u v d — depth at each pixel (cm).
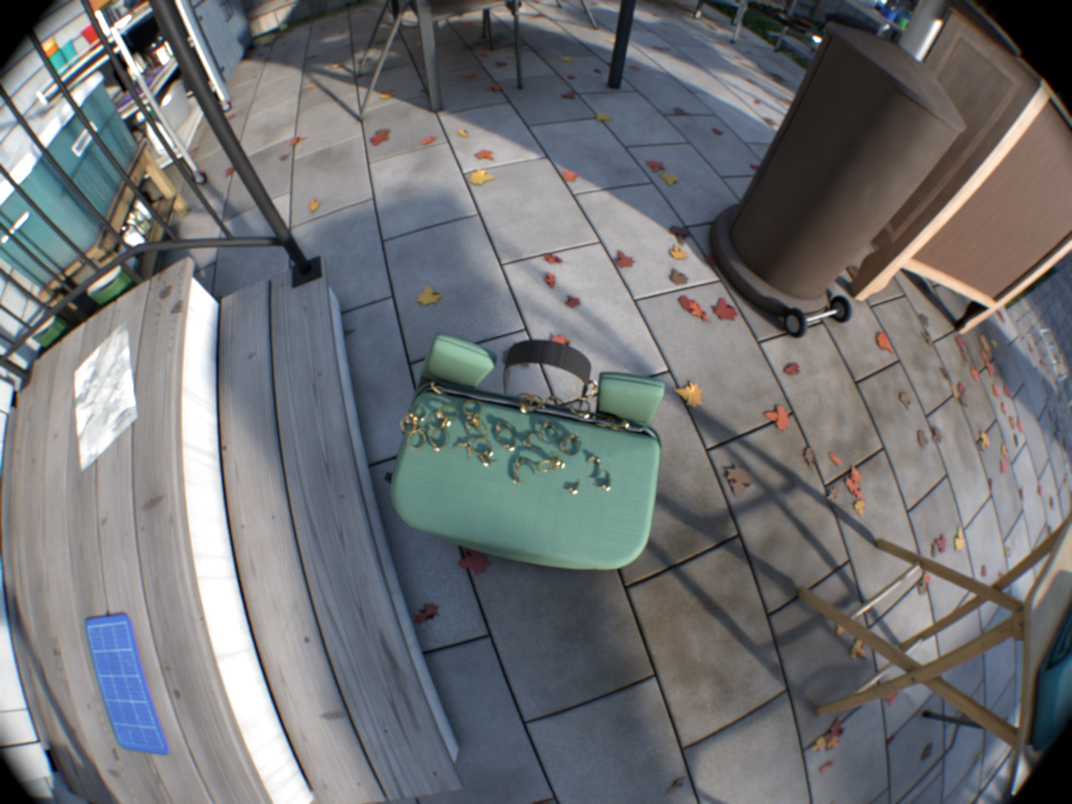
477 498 41.4
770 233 92.5
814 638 78.9
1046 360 114.9
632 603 83.3
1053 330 125.8
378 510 88.6
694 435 96.3
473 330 104.6
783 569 85.2
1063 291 149.4
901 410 99.7
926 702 67.5
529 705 75.7
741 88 161.6
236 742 41.3
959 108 46.9
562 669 78.6
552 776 69.5
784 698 74.0
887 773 60.5
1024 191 44.9
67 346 64.0
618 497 41.8
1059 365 115.3
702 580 84.8
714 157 134.1
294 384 79.9
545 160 128.4
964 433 97.6
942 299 118.4
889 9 79.1
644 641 80.4
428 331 104.4
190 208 125.7
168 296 67.5
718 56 177.1
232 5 139.2
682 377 101.4
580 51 165.0
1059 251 50.0
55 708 34.2
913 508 89.4
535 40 169.5
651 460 43.3
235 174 131.2
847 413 99.1
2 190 33.3
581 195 122.2
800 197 77.6
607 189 124.7
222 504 70.0
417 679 62.9
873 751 64.5
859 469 93.3
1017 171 41.7
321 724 57.7
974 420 99.6
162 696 41.8
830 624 79.8
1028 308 127.9
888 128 48.0
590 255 113.5
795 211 81.4
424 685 70.7
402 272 110.8
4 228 30.0
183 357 65.1
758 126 147.0
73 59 48.9
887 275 97.9
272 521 70.4
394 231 116.3
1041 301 134.0
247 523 70.0
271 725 53.9
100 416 58.0
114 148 71.9
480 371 43.1
